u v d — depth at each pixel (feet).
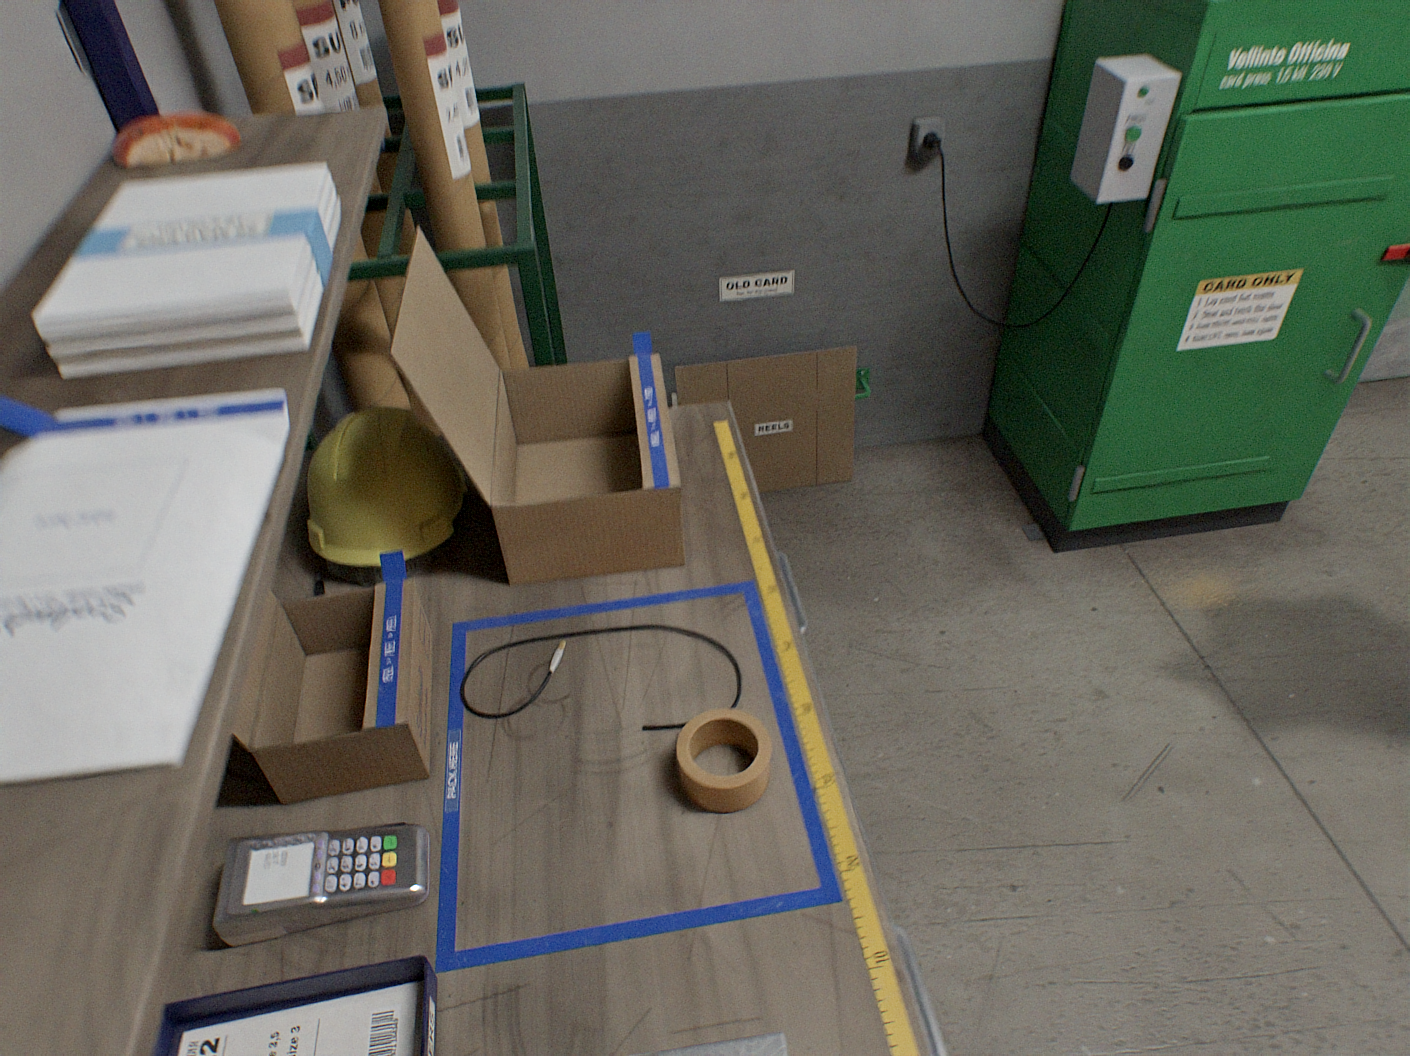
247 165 3.529
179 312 2.429
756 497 4.693
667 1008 2.918
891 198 8.070
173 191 2.962
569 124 7.252
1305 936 5.980
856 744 7.138
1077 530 8.426
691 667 3.908
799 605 4.572
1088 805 6.703
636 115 7.289
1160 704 7.324
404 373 3.517
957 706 7.368
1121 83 5.973
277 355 2.527
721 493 4.722
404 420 4.341
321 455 4.223
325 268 2.819
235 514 1.983
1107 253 7.069
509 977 3.002
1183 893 6.210
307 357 2.515
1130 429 7.609
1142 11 6.269
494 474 4.128
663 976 2.990
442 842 3.354
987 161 7.995
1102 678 7.526
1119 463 7.836
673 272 8.185
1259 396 7.605
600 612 4.151
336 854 3.199
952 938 6.038
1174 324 7.002
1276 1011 5.658
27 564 1.811
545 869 3.269
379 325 5.415
